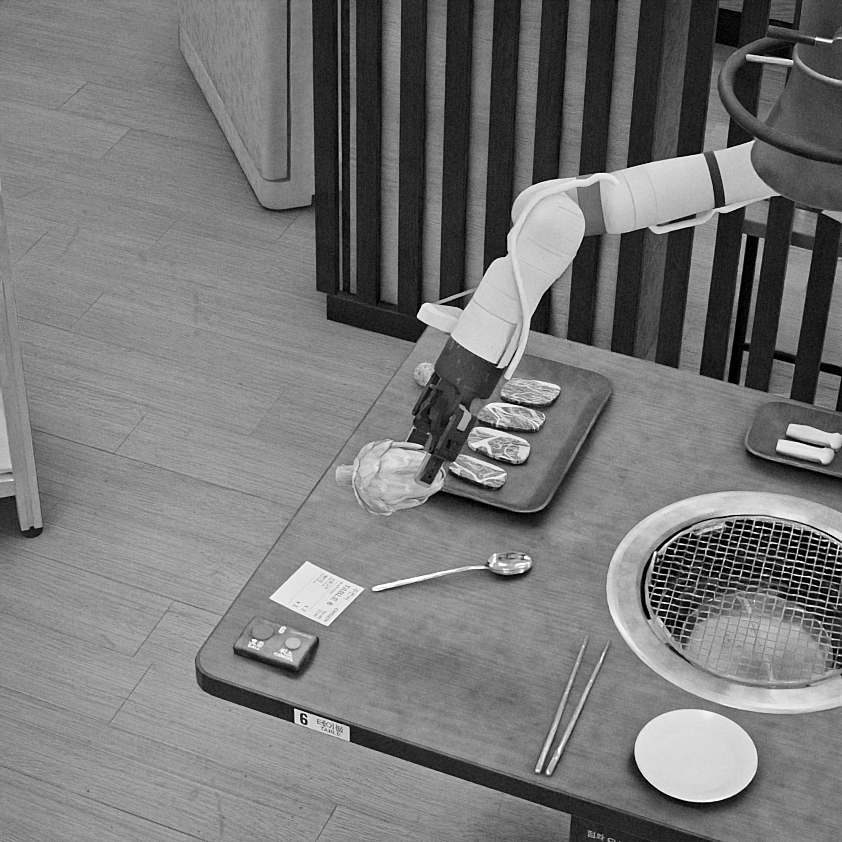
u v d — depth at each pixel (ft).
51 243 14.414
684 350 13.541
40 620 11.457
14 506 12.214
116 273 14.133
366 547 8.451
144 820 10.340
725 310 12.427
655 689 7.842
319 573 8.321
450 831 10.321
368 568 8.352
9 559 11.846
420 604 8.192
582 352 9.523
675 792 7.374
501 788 7.543
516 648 8.007
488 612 8.162
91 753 10.686
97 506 12.228
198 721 10.883
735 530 8.717
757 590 8.286
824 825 7.315
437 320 7.723
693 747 7.583
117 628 11.421
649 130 11.917
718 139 15.677
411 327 13.485
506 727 7.678
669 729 7.638
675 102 12.417
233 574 11.784
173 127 15.683
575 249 7.559
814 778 7.492
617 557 8.415
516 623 8.116
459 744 7.607
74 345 13.478
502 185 12.561
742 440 9.036
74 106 15.922
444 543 8.478
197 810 10.398
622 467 8.878
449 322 7.748
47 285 14.010
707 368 12.730
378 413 9.144
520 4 11.844
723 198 7.624
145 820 10.340
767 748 7.608
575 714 7.708
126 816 10.358
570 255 7.557
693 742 7.602
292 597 8.209
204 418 12.901
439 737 7.633
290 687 7.822
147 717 10.898
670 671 7.907
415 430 7.970
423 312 7.719
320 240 13.388
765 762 7.553
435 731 7.657
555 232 7.487
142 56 16.563
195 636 11.387
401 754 7.658
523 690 7.830
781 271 12.105
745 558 8.434
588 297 12.786
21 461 11.661
